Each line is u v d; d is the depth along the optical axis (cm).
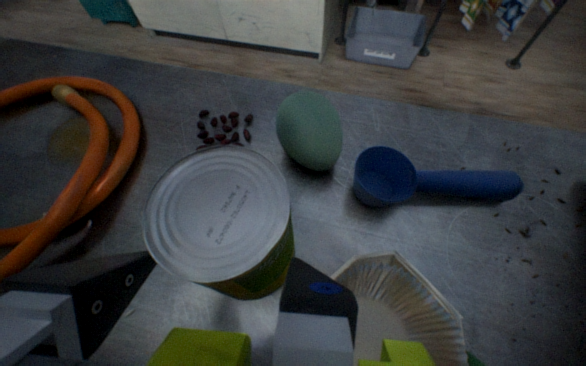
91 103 31.9
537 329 19.4
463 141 27.1
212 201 13.9
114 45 179.1
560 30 166.0
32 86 31.5
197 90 32.1
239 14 146.3
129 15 176.6
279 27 146.5
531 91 144.7
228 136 28.7
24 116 31.4
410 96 147.0
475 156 26.2
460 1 184.1
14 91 31.2
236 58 167.7
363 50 153.4
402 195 22.6
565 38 162.5
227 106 30.7
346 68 159.2
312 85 154.1
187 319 20.8
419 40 149.3
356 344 19.2
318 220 24.0
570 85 145.4
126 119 28.3
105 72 34.3
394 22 162.5
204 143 28.0
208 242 12.9
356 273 18.6
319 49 151.5
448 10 180.2
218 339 7.0
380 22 164.9
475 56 158.9
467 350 19.0
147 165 27.5
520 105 140.7
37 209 25.7
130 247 23.6
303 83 155.1
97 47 179.0
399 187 23.8
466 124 28.0
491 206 23.8
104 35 184.7
